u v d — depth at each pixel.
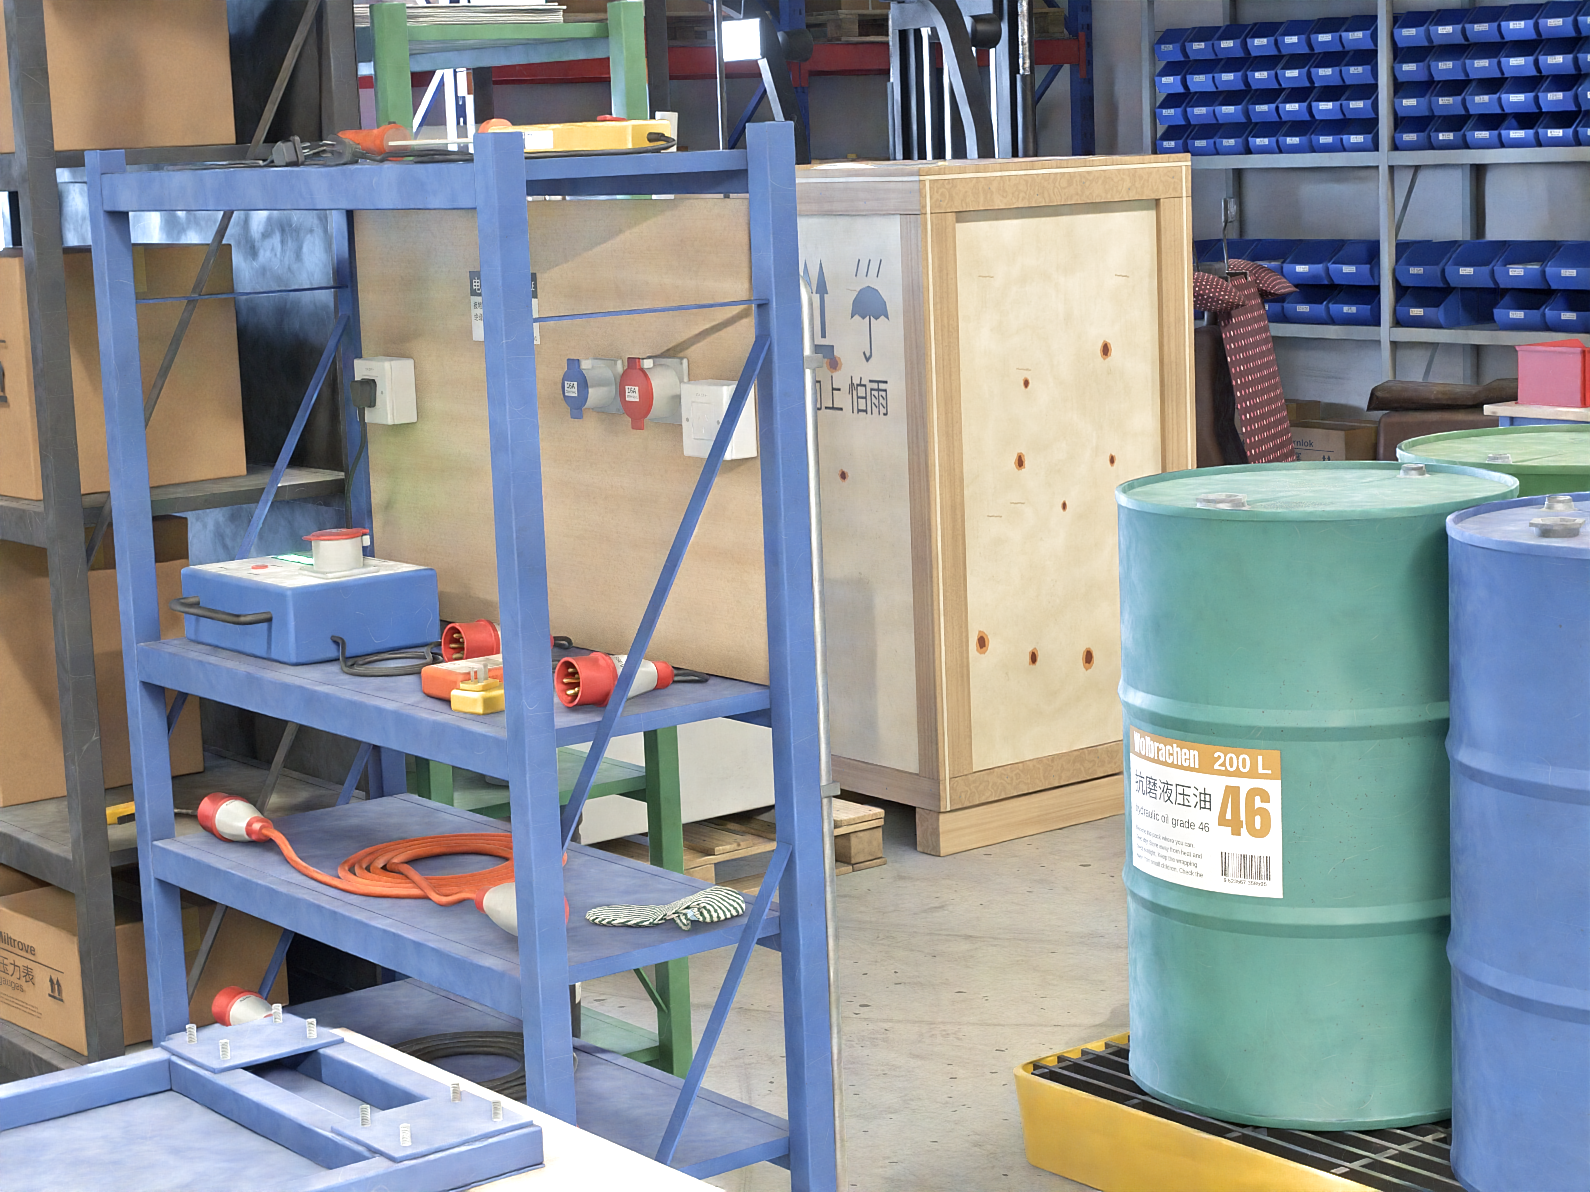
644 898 3.589
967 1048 5.097
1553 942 3.717
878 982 5.511
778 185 3.331
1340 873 4.116
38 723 4.443
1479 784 3.801
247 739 4.722
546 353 3.740
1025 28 10.061
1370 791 4.098
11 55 3.898
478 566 3.936
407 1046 3.899
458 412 3.927
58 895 4.454
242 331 4.559
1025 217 6.418
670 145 3.312
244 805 3.936
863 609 6.563
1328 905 4.125
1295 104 11.170
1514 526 3.892
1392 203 10.867
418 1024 4.035
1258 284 9.301
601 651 3.727
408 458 4.045
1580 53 10.137
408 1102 2.353
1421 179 11.365
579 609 3.755
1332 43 11.005
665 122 3.380
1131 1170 4.324
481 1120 2.253
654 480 3.587
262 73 4.405
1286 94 11.253
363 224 4.061
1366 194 11.590
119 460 3.911
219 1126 2.372
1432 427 8.817
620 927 3.462
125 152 4.027
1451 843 3.933
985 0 10.108
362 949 3.553
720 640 3.521
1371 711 4.080
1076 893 6.085
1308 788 4.103
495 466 3.172
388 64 4.210
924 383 6.272
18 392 4.139
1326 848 4.112
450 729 3.322
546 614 3.196
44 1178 2.267
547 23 4.414
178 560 4.557
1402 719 4.084
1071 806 6.657
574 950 3.372
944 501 6.331
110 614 4.496
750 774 6.141
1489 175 11.107
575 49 4.570
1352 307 11.079
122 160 3.870
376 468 4.118
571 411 3.617
